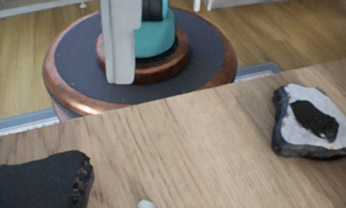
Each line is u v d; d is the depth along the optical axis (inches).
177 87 30.41
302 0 85.40
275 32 71.36
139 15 4.16
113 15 4.10
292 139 9.49
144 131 10.83
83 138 10.53
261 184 9.35
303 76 13.23
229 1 78.64
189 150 10.27
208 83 31.02
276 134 10.01
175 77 31.50
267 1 82.61
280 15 77.75
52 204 7.11
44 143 10.32
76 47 35.14
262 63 62.17
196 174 9.60
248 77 58.81
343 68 13.78
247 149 10.33
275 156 10.12
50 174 7.98
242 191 9.17
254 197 9.02
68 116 30.94
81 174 8.11
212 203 8.88
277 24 74.20
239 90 12.46
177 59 30.58
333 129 9.17
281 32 71.49
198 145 10.43
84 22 39.27
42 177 7.96
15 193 7.69
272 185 9.32
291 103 10.50
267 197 9.02
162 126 11.01
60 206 7.01
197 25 39.03
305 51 66.08
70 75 31.48
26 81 56.98
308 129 9.57
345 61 14.20
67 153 8.52
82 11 76.90
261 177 9.53
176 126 11.02
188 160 9.98
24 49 64.67
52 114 50.89
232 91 12.41
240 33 70.37
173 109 11.62
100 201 8.85
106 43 4.43
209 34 37.54
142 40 29.39
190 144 10.45
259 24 73.77
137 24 4.24
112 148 10.26
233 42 67.52
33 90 55.18
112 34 4.32
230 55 34.65
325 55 65.32
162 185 9.30
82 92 29.66
